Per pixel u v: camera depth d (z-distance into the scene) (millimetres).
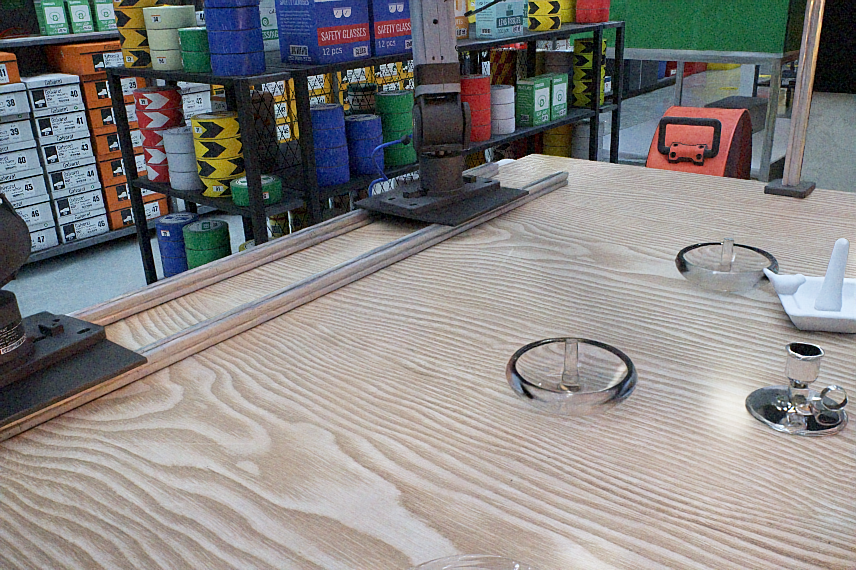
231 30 1671
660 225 1068
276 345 768
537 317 804
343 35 1867
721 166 2284
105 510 537
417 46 1054
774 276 768
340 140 1943
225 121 1843
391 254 963
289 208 1834
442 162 1101
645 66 7318
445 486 547
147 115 2002
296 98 1799
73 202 3540
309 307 852
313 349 756
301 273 951
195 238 2038
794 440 581
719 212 1112
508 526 505
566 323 788
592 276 903
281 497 543
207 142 1851
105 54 3479
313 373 710
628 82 7152
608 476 550
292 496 543
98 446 612
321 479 560
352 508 528
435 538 497
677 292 850
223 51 1686
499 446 590
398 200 1106
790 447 573
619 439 592
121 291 3240
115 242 3861
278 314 833
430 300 857
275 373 713
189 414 652
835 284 754
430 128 1064
